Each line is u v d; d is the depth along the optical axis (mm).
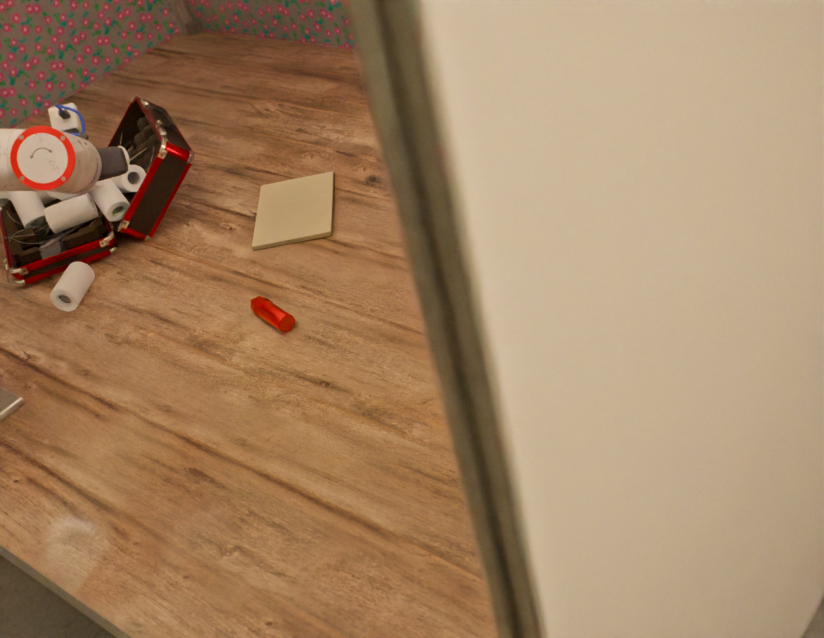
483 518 488
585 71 410
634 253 483
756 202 587
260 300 1490
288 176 1843
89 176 1381
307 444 1267
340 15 2222
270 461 1256
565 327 449
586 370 475
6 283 1740
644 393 532
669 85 469
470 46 349
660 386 546
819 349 756
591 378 481
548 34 383
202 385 1405
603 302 471
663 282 516
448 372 436
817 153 647
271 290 1558
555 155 408
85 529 1227
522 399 436
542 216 412
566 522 498
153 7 2495
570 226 431
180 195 1869
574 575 520
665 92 467
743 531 722
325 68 2205
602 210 449
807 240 674
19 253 1692
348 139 1912
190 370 1438
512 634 540
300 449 1262
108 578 1156
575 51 401
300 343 1436
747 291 611
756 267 613
